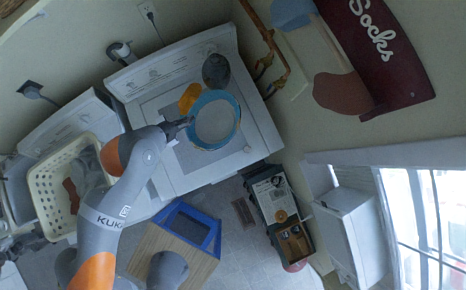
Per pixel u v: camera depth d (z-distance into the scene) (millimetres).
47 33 502
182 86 965
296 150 1008
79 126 901
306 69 589
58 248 1800
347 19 309
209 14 895
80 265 345
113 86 824
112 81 798
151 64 820
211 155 944
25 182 1211
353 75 322
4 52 422
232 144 946
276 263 1799
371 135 424
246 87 964
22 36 431
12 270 1659
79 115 839
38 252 1792
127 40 815
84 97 792
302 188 1157
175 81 967
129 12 656
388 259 566
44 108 892
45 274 1773
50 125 786
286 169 1338
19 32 408
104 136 953
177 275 879
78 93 982
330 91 386
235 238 1816
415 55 209
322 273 1384
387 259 573
